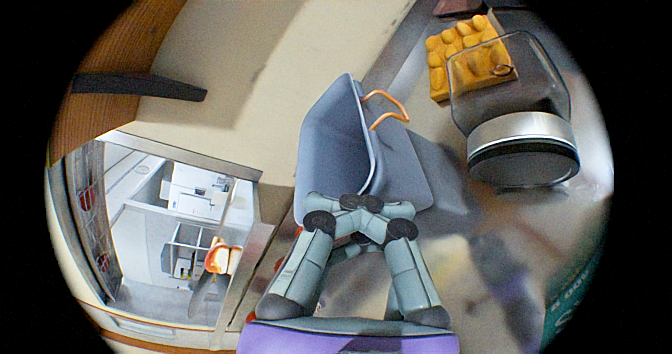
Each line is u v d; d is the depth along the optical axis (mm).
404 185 190
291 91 341
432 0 276
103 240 423
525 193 143
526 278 117
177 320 626
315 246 86
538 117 80
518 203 147
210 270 397
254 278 562
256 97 326
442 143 244
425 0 274
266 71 306
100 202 415
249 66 291
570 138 69
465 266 174
